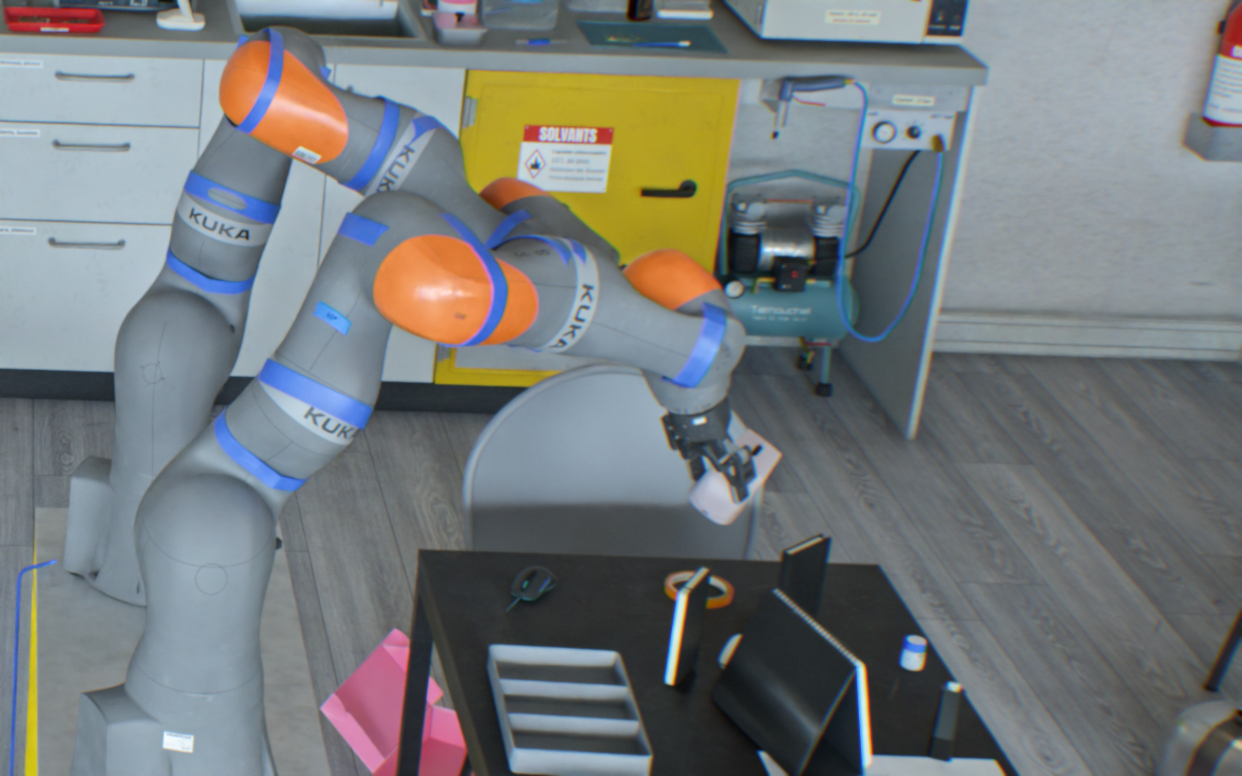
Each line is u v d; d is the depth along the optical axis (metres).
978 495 5.771
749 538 4.118
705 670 3.436
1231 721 4.432
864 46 5.803
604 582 3.665
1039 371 6.470
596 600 3.613
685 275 3.116
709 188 5.790
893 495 5.756
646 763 3.160
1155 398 6.331
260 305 5.926
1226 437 6.121
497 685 3.319
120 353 3.632
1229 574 5.444
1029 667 5.037
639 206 5.809
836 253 6.184
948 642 5.122
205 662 3.084
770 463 3.344
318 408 2.981
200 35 5.704
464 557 3.724
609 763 3.163
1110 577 5.413
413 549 5.427
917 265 6.012
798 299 6.208
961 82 5.675
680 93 5.703
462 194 3.395
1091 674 5.019
